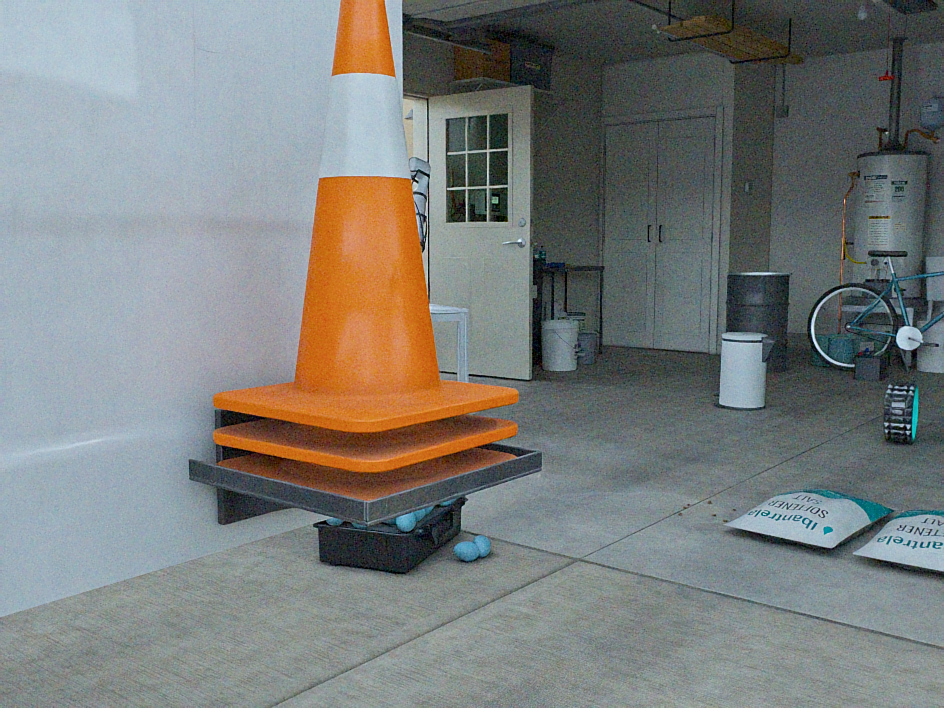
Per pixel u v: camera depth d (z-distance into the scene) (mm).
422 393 1041
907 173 7425
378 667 2122
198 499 1113
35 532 962
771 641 2261
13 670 2103
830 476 3880
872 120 8070
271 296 1182
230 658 2167
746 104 8101
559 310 8004
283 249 1191
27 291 942
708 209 8126
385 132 1026
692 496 3571
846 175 8247
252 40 1125
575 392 6100
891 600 2522
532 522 3235
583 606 2482
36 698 1973
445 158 6820
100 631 2318
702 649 2217
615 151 8637
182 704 1949
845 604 2494
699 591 2589
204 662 2146
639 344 8667
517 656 2179
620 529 3156
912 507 3419
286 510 1220
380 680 2058
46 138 941
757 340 5394
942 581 2664
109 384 1019
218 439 1059
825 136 8329
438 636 2291
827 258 8415
